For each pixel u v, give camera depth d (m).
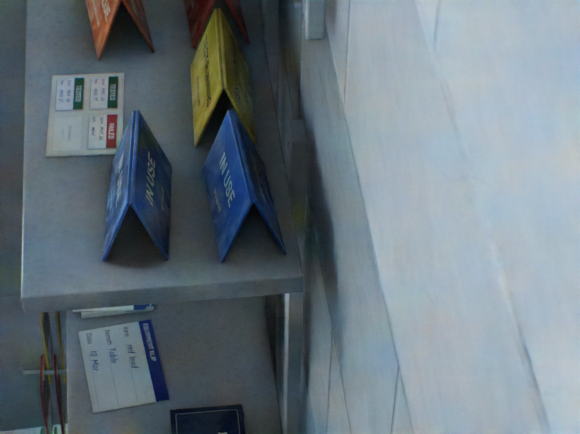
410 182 0.656
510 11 0.452
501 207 0.484
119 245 1.033
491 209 0.499
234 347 1.395
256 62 1.172
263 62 1.172
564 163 0.405
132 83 1.158
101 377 1.372
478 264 0.527
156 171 1.046
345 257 0.913
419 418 0.681
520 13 0.440
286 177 1.078
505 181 0.476
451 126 0.556
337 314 0.980
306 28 0.877
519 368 0.476
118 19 1.216
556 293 0.424
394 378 0.749
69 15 1.222
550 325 0.433
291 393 1.250
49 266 1.021
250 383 1.364
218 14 1.122
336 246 0.956
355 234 0.857
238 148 1.014
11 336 1.673
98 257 1.025
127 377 1.372
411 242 0.666
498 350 0.505
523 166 0.451
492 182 0.495
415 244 0.656
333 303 0.999
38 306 1.009
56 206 1.062
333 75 0.902
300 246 1.111
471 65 0.513
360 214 0.829
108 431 1.330
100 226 1.047
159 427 1.331
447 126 0.563
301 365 1.285
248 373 1.373
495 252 0.498
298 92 1.126
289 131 1.039
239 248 1.028
